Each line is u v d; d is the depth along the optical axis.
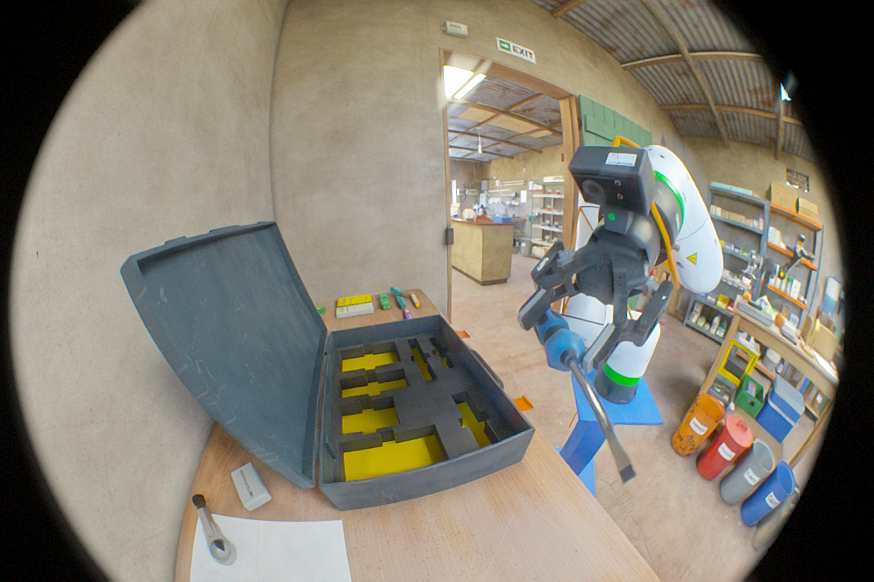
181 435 0.212
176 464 0.172
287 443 0.203
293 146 0.770
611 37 0.604
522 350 1.920
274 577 0.109
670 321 2.092
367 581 0.134
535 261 4.935
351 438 0.296
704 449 0.593
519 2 0.572
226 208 0.461
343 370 0.485
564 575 0.115
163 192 0.211
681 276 0.216
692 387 1.076
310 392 0.318
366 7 0.501
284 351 0.295
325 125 0.775
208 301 0.165
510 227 3.216
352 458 0.291
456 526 0.204
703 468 0.475
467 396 0.383
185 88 0.158
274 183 0.808
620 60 0.827
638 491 0.626
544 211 4.447
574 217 1.362
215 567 0.083
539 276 0.217
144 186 0.158
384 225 1.035
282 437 0.201
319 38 0.544
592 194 0.157
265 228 0.356
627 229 0.155
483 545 0.176
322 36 0.542
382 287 1.144
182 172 0.253
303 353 0.357
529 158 4.860
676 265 0.216
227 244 0.222
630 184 0.114
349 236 1.007
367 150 0.878
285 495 0.224
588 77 0.912
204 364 0.136
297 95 0.667
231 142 0.423
